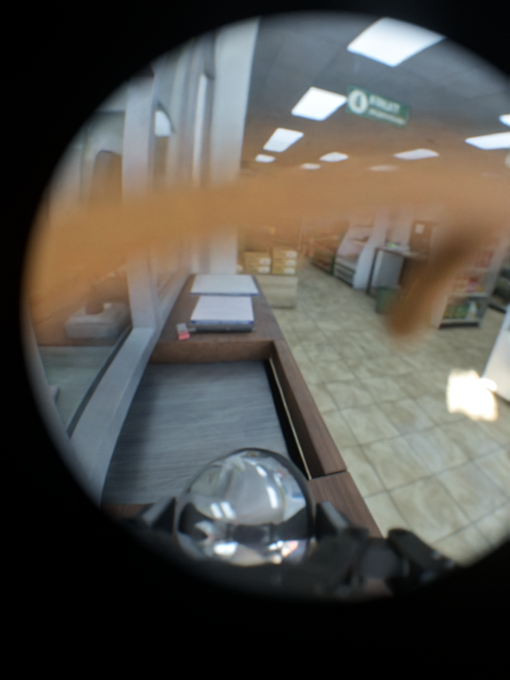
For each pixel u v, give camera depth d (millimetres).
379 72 2788
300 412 357
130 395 318
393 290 3823
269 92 3708
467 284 3449
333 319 3308
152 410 377
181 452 318
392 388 2051
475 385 2223
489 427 1710
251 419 395
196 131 1499
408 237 4623
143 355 386
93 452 210
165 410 382
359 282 4911
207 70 1336
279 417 408
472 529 1016
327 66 2812
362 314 3633
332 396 1867
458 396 2040
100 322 448
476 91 2712
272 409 422
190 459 311
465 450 1496
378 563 92
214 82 1467
